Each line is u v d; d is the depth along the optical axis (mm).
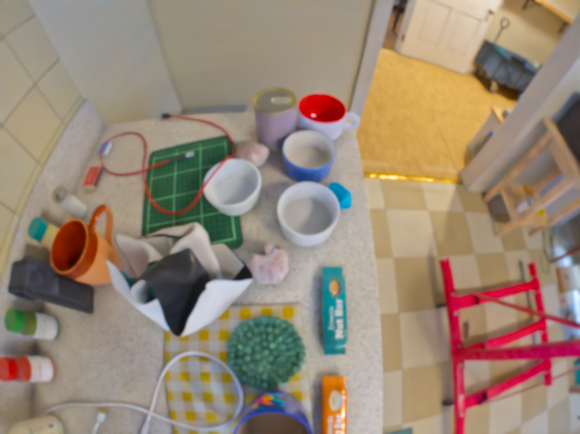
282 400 233
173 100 913
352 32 710
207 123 495
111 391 256
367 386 288
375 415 267
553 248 1372
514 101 2339
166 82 823
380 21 647
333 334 304
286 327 316
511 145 1093
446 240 1385
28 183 291
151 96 734
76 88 379
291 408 211
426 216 1456
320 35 729
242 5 619
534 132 981
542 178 1353
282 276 333
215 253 350
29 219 286
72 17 292
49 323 263
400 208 1474
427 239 1384
